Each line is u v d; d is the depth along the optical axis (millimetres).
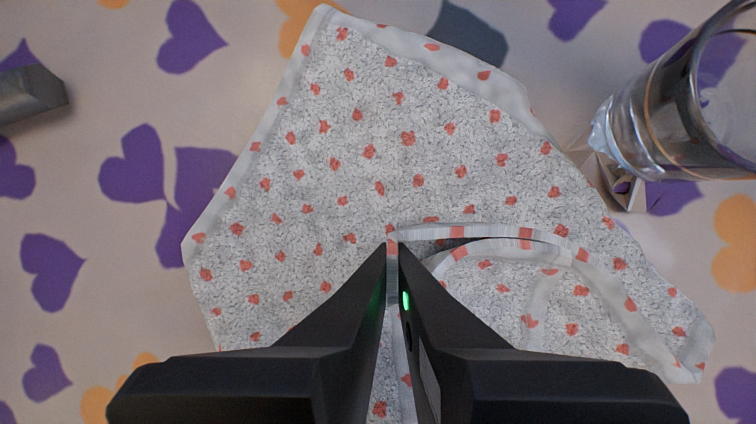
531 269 140
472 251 130
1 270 192
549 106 171
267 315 172
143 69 186
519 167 154
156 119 185
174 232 186
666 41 167
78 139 188
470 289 147
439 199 161
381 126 158
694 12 166
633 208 157
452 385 59
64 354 191
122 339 188
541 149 152
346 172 167
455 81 153
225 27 183
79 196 190
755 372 164
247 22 182
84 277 188
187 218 185
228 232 177
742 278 165
